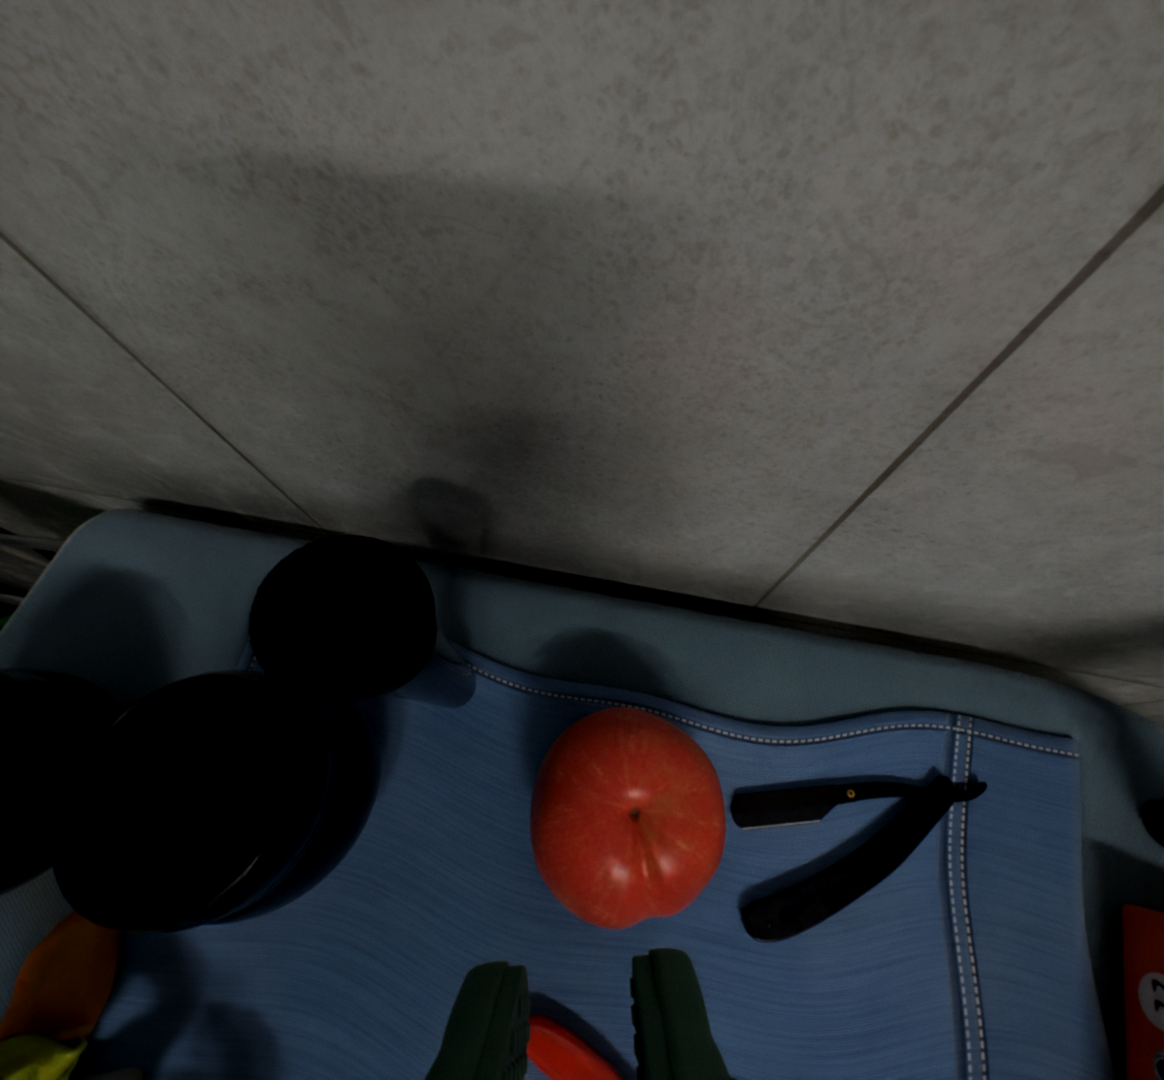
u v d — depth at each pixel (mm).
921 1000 227
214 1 96
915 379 146
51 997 205
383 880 241
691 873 187
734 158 104
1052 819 259
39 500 412
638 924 236
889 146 97
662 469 210
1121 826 262
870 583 272
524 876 243
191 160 126
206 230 144
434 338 166
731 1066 216
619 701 278
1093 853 256
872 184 104
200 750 239
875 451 176
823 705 283
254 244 145
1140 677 324
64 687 230
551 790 202
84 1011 208
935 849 253
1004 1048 221
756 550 261
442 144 112
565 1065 206
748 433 180
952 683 291
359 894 238
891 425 164
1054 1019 225
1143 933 230
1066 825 258
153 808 218
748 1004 225
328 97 107
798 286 126
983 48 83
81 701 231
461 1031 78
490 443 216
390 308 157
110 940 221
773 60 89
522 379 176
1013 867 250
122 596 299
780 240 117
